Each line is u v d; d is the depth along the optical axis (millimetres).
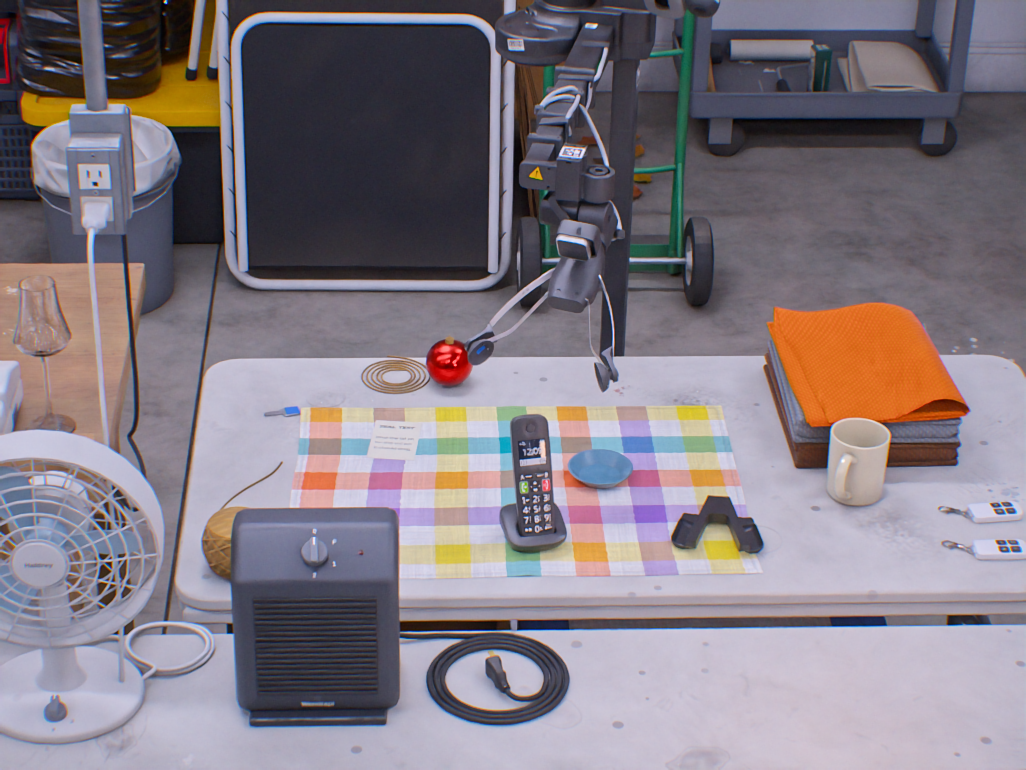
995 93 6153
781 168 5700
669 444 3143
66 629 2567
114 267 3231
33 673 2624
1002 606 2878
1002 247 5340
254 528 2526
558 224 2992
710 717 2625
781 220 5441
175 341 4862
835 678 2694
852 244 5337
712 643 2749
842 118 5982
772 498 3033
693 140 5838
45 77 5051
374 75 4854
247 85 4856
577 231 2886
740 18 6033
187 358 4799
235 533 2526
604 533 2949
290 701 2593
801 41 5941
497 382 3285
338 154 4922
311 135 4908
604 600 2838
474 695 2651
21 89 5274
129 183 2470
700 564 2892
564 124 3057
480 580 2853
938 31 6079
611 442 3144
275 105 4875
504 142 4945
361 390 3257
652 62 6070
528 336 4915
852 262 5256
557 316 4997
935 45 5925
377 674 2576
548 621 3401
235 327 4921
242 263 5006
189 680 2664
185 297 5036
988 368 3352
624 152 3500
